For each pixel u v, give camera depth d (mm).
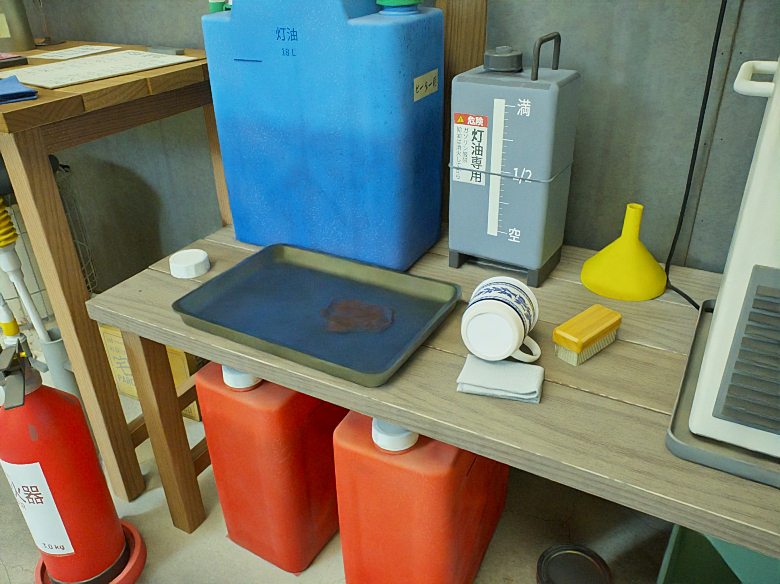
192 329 898
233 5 925
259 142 1017
